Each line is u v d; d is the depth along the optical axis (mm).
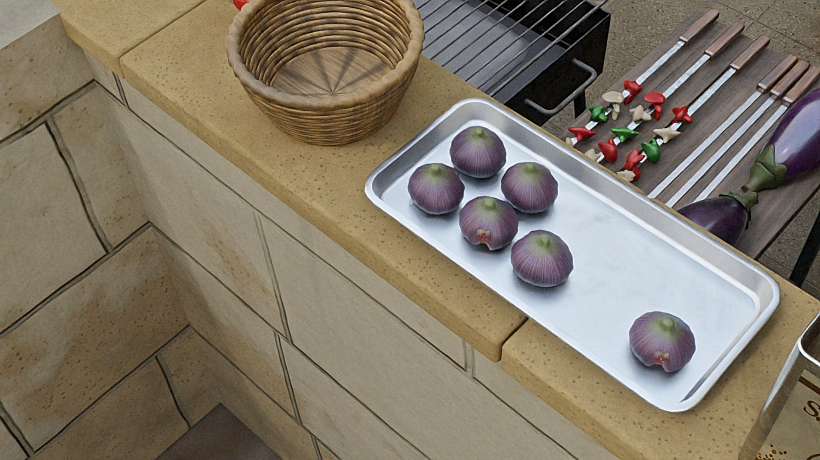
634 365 840
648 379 831
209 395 1861
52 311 1411
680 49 1369
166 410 1777
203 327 1629
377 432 1307
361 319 1091
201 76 1070
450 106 1030
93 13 1140
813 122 1183
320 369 1313
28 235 1297
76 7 1147
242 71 945
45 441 1561
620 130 1253
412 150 969
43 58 1162
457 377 1001
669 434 803
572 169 958
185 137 1131
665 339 812
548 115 1291
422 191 923
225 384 1777
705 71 1342
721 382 829
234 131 1020
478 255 914
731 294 878
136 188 1404
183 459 1849
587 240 919
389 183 965
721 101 1308
